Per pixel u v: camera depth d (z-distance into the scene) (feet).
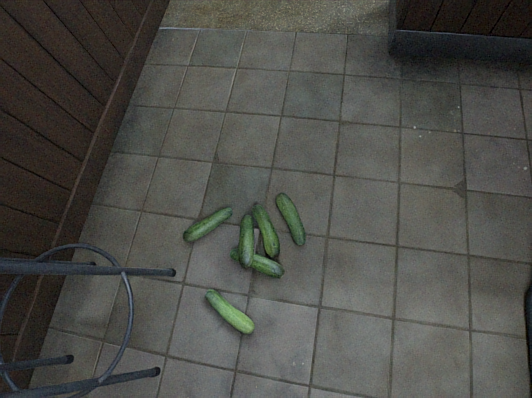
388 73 3.551
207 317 2.831
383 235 2.925
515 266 2.706
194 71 3.851
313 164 3.250
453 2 2.912
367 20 3.863
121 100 3.629
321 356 2.626
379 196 3.060
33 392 1.542
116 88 3.515
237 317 2.667
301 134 3.386
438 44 3.390
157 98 3.764
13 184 2.469
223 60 3.866
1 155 2.344
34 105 2.568
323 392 2.529
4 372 2.069
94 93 3.238
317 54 3.749
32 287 2.753
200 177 3.329
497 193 2.955
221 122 3.546
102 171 3.461
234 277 2.934
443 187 3.031
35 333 2.785
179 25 4.169
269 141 3.395
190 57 3.951
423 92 3.419
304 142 3.349
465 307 2.637
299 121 3.445
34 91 2.550
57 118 2.817
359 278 2.814
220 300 2.757
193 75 3.830
